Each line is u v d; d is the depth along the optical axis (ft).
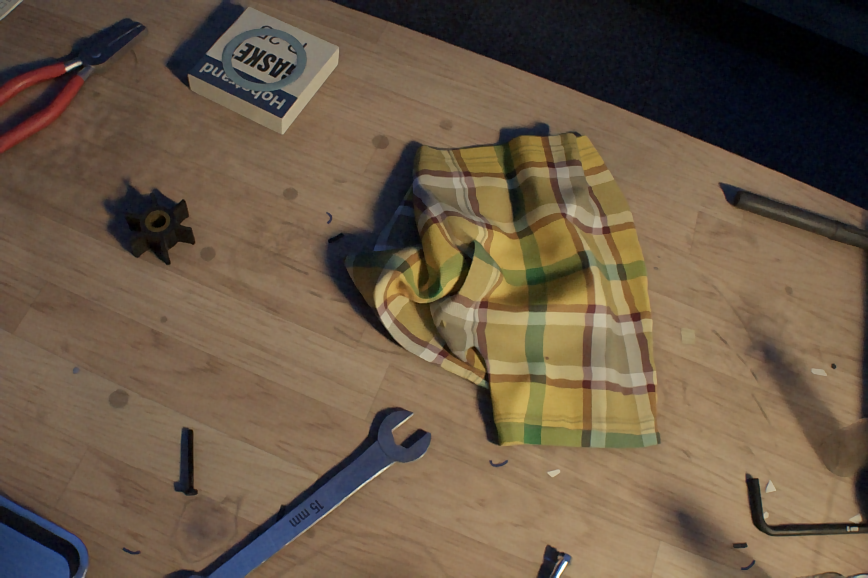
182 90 2.002
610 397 1.645
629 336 1.754
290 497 1.536
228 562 1.450
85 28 2.081
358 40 2.136
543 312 1.693
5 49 2.025
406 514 1.539
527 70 6.075
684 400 1.706
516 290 1.775
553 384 1.680
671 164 2.025
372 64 2.097
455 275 1.674
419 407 1.650
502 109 2.061
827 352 1.795
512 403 1.621
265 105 1.909
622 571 1.515
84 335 1.660
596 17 6.449
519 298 1.746
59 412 1.574
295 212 1.853
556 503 1.573
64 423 1.564
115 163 1.877
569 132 2.044
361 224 1.853
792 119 6.116
